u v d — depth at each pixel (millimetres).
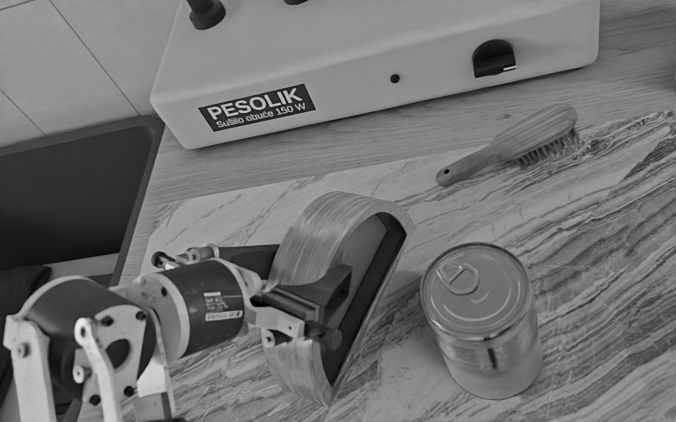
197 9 729
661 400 436
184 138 740
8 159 1116
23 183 1165
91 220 1239
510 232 554
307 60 642
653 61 616
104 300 327
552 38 598
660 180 536
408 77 645
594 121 597
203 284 376
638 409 437
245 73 664
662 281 484
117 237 1277
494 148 577
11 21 940
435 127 662
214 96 682
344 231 476
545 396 462
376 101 675
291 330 382
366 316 542
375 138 682
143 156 1083
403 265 571
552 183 570
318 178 673
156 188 757
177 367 588
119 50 971
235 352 576
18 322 326
